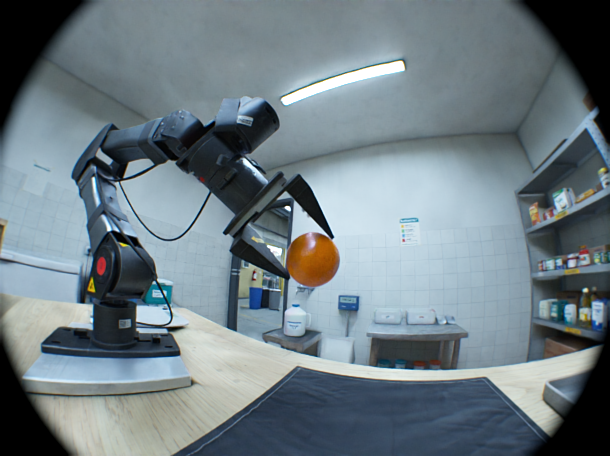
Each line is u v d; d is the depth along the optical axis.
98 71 0.705
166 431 0.072
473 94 0.999
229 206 0.210
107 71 0.757
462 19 0.460
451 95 1.114
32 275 0.362
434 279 1.450
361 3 0.597
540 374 0.077
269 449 0.082
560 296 0.596
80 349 0.089
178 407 0.106
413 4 0.507
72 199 0.882
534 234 0.953
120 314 0.143
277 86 1.377
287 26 0.813
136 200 1.531
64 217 0.817
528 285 0.910
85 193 0.163
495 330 1.000
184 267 2.080
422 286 1.494
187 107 1.504
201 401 0.126
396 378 0.193
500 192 1.225
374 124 1.753
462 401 0.105
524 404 0.057
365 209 1.968
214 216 2.593
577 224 0.509
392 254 1.717
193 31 0.739
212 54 0.977
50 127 0.554
